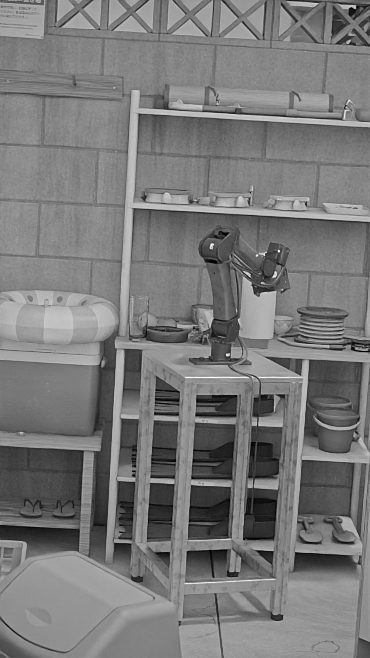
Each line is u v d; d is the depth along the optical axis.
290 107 5.108
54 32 5.142
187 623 4.473
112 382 5.343
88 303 5.080
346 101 4.913
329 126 5.209
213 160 5.220
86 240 5.258
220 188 5.237
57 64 5.156
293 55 5.166
